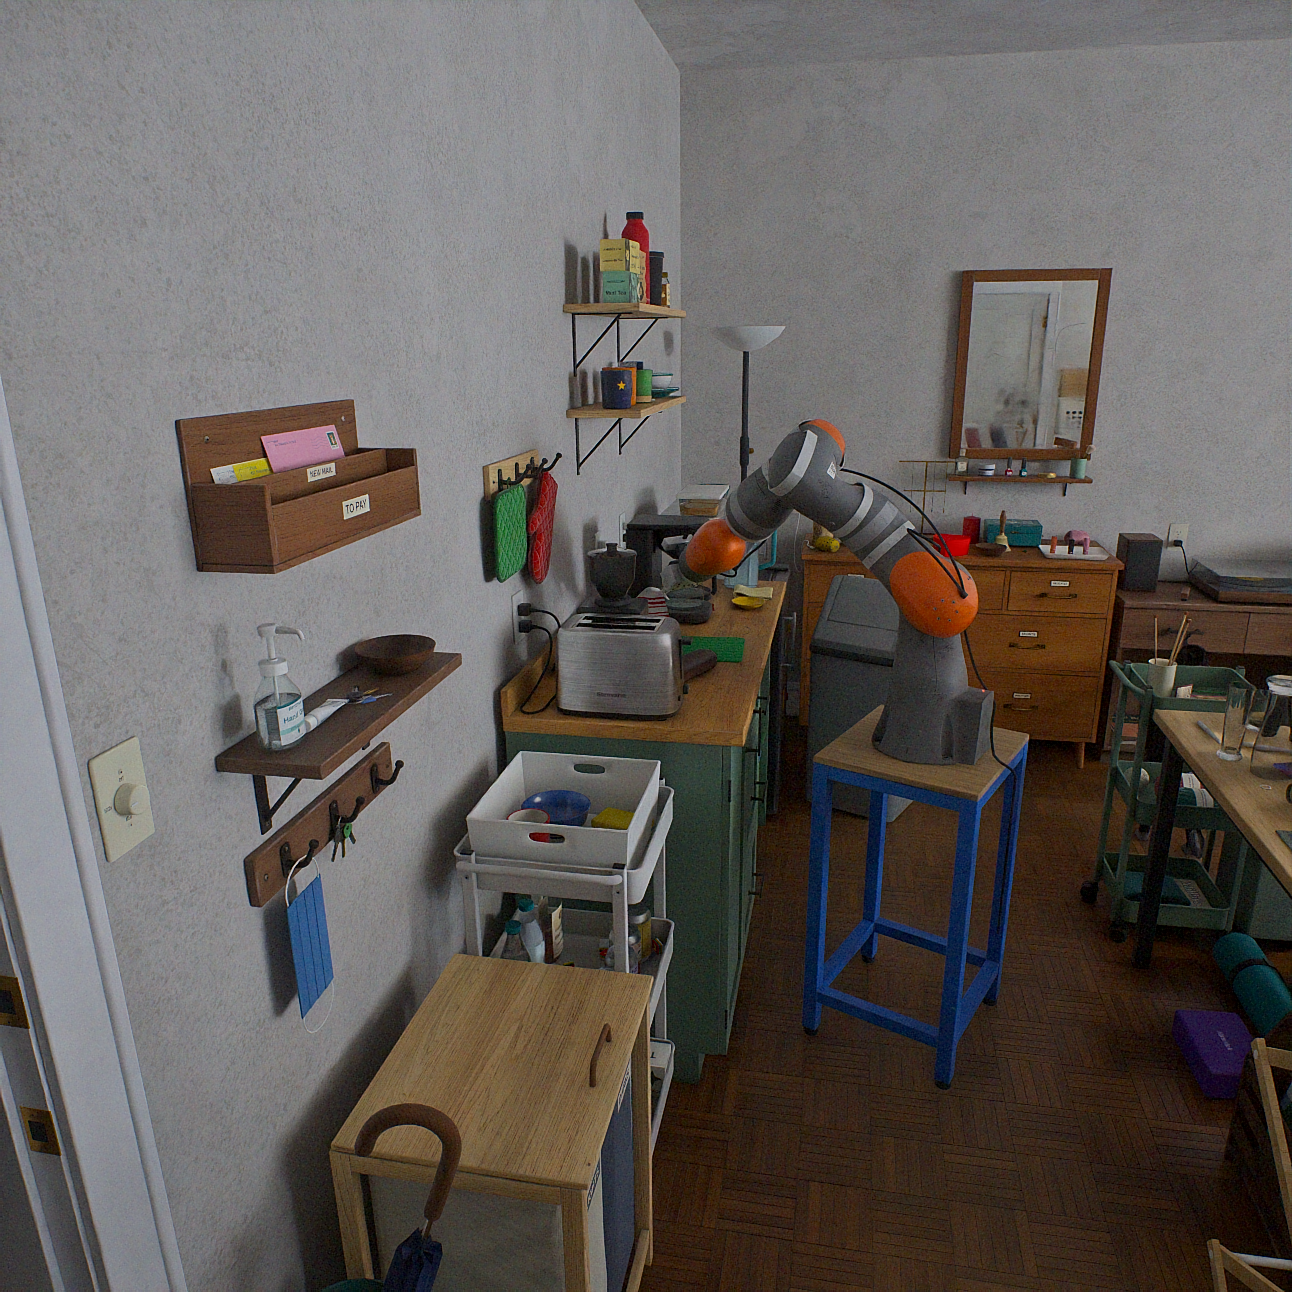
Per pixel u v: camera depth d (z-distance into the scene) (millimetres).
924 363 4031
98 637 971
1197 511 3993
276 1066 1328
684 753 2055
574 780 2057
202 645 1133
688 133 3948
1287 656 3728
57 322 900
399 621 1641
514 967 1698
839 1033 2466
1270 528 3957
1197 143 3618
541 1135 1334
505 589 2153
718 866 2118
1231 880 2728
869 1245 1880
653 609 2708
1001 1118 2186
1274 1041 1961
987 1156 2083
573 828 1739
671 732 2043
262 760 1152
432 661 1506
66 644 930
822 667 3510
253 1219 1287
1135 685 2770
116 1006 985
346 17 1373
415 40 1589
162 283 1035
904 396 4084
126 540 1003
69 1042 934
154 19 1000
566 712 2105
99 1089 976
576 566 2721
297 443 1285
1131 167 3683
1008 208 3805
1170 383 3874
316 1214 1453
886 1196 1989
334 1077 1490
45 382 890
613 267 2438
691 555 2448
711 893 2141
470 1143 1321
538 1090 1415
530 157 2175
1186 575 4074
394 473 1375
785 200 3952
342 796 1444
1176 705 2578
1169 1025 2473
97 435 956
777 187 3943
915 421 4105
